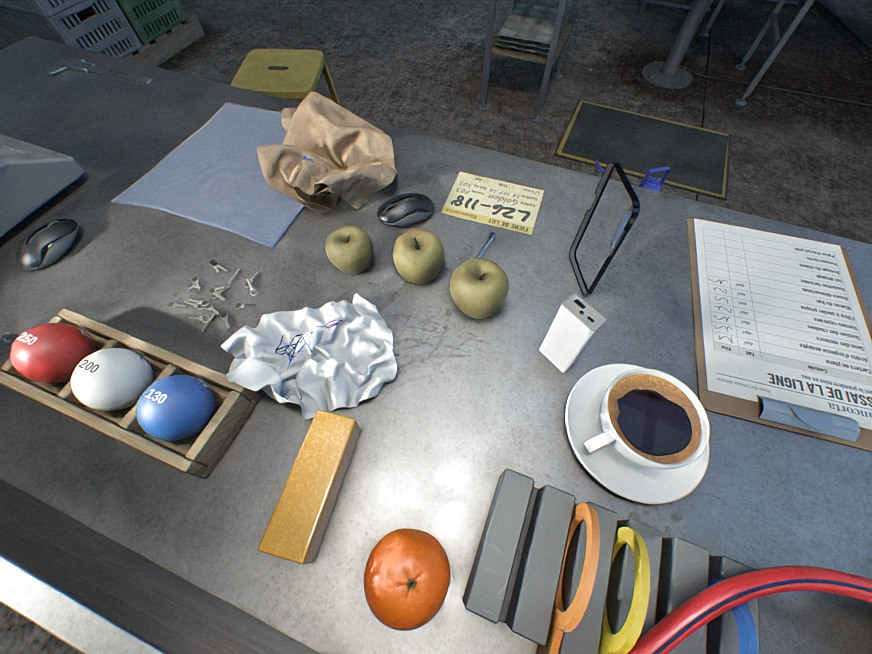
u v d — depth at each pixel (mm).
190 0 3068
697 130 2210
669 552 342
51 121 727
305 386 437
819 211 1887
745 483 406
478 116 2280
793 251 567
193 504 393
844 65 2609
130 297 523
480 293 451
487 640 339
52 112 742
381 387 453
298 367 467
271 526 351
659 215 609
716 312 511
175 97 771
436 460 416
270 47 2688
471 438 428
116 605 261
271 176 597
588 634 306
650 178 1651
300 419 438
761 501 397
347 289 532
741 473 411
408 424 436
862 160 2091
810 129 2233
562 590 340
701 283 536
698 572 328
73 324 472
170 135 707
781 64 2610
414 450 421
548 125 2238
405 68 2554
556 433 432
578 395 440
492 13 1895
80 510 389
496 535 341
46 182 587
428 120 2256
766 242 575
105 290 528
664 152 2105
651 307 519
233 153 680
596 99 2379
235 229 586
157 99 767
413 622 301
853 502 397
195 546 374
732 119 2279
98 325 452
